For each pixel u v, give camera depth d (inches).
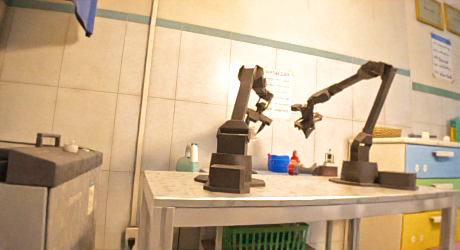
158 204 18.77
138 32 55.78
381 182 33.73
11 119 47.36
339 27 71.50
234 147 30.36
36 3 50.22
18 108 47.90
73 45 51.82
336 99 68.62
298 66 66.20
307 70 66.85
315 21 69.33
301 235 49.94
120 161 52.60
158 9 57.74
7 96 47.44
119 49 54.38
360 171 35.23
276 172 56.58
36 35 49.84
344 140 68.24
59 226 21.25
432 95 80.54
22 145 34.88
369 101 71.81
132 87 54.50
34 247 18.50
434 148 53.71
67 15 51.88
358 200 25.10
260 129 52.53
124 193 52.27
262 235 47.28
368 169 35.14
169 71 56.95
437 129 79.95
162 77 56.42
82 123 51.17
